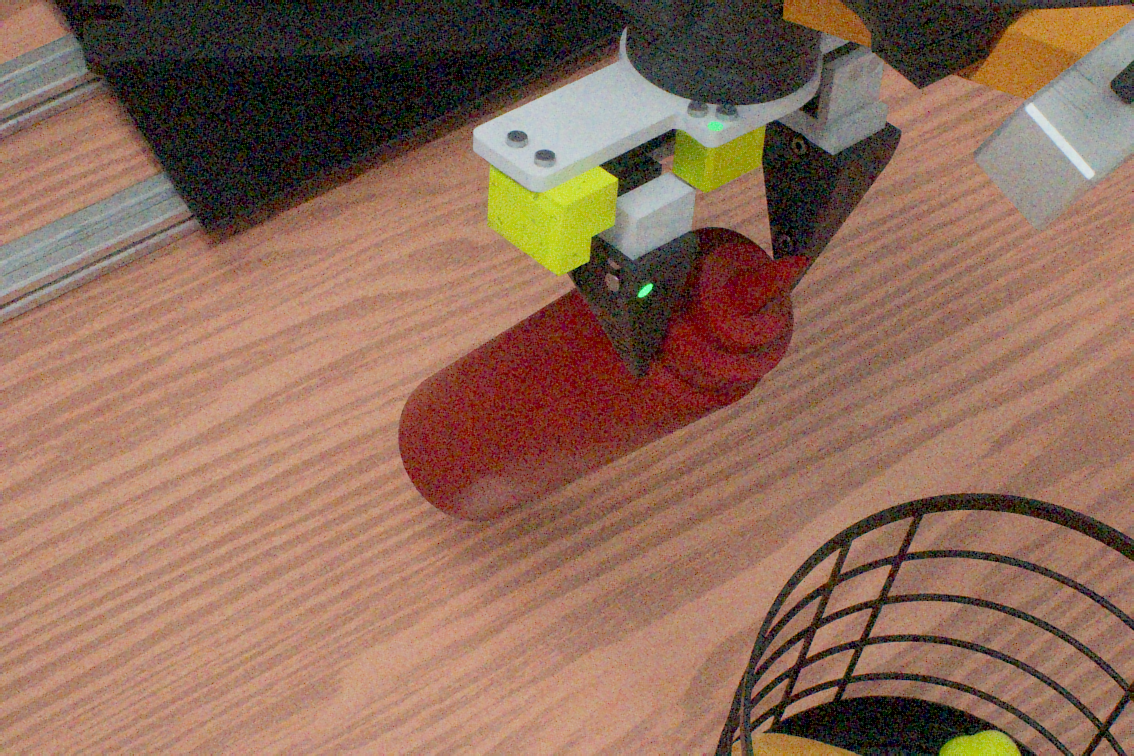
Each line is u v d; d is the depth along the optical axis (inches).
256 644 35.37
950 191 40.23
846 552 29.44
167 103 38.64
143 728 34.61
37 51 39.23
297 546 36.18
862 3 23.26
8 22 40.45
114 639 35.24
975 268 39.52
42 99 39.06
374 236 38.95
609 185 26.01
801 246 29.83
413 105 38.98
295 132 38.55
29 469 36.47
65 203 38.81
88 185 39.01
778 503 37.15
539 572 36.28
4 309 37.41
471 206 39.37
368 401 37.47
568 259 26.18
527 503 33.99
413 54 39.15
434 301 38.44
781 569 36.61
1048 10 24.60
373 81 39.15
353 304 38.30
